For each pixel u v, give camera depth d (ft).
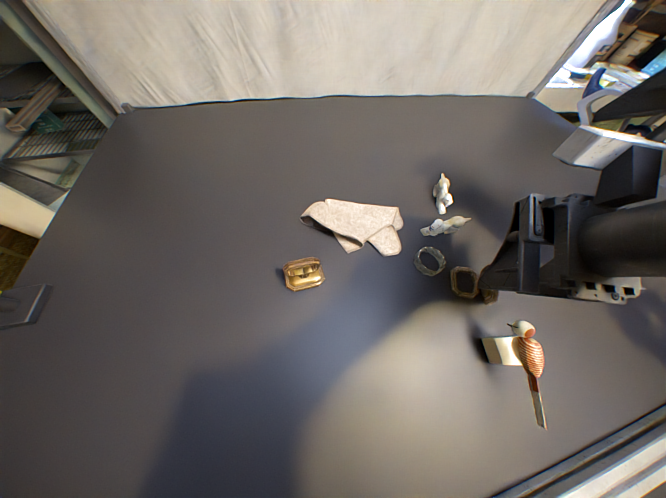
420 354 0.807
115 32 1.225
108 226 1.013
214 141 1.436
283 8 1.332
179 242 0.993
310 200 1.192
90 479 0.557
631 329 0.913
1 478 0.538
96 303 0.816
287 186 1.240
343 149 1.475
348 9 1.416
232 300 0.867
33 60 2.242
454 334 0.855
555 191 1.417
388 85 1.954
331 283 0.939
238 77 1.640
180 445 0.615
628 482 0.566
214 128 1.522
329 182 1.282
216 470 0.593
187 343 0.769
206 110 1.656
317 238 1.059
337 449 0.641
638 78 3.053
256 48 1.481
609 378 0.796
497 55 1.870
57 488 0.540
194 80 1.583
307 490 0.586
